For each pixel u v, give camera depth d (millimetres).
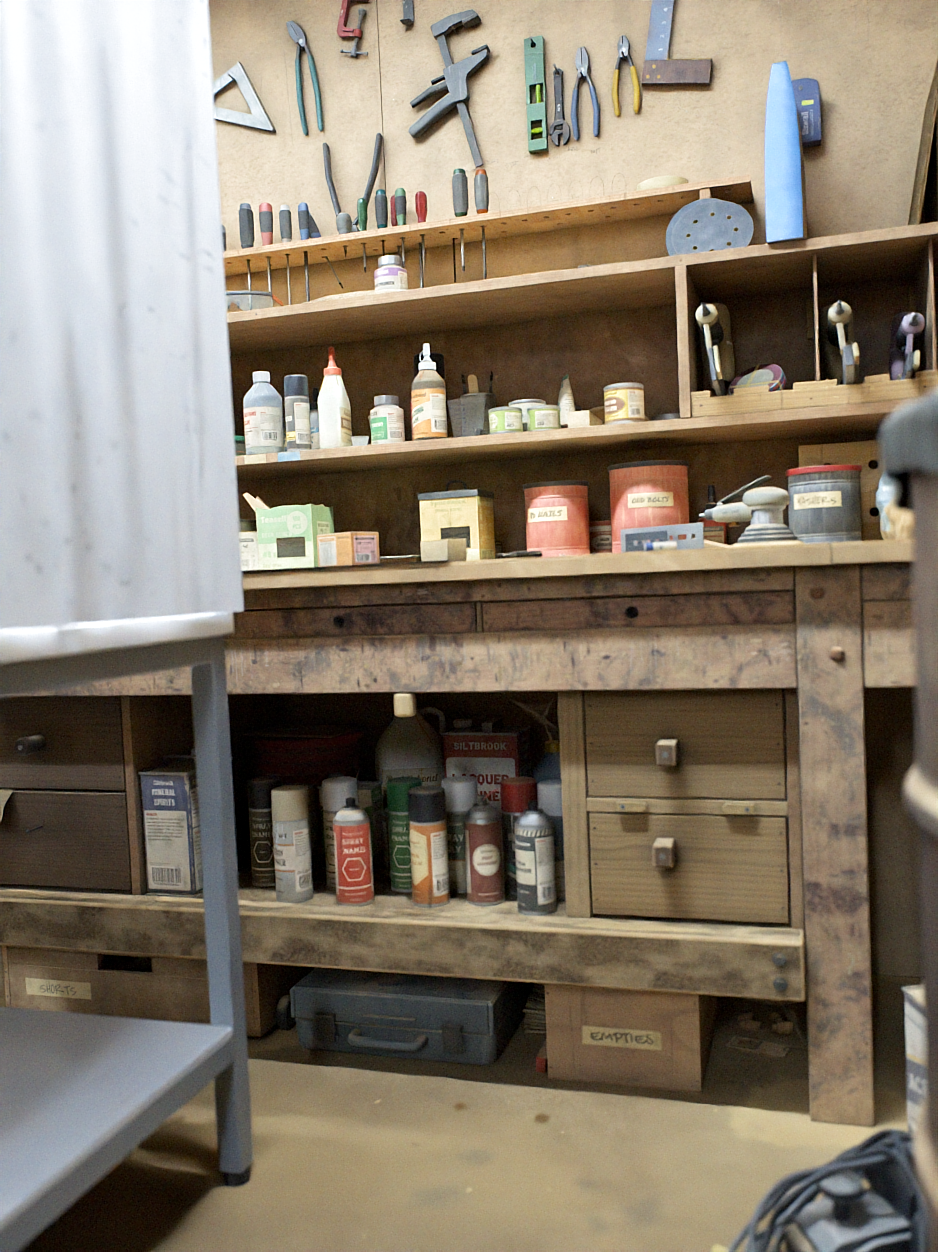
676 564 1585
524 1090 1745
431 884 1832
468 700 2378
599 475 2251
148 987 2023
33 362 1085
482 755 2195
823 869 1580
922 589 818
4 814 2055
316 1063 1877
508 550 2318
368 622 1774
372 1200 1453
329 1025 1900
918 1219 1195
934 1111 838
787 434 2069
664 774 1681
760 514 1773
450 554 1839
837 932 1580
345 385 2404
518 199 2275
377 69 2348
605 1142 1575
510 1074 1803
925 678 818
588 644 1664
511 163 2275
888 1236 1221
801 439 2129
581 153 2231
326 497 2434
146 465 1270
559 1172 1501
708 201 2039
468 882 1845
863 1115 1585
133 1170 1555
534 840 1759
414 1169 1525
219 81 2444
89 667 1205
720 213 2013
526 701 2339
